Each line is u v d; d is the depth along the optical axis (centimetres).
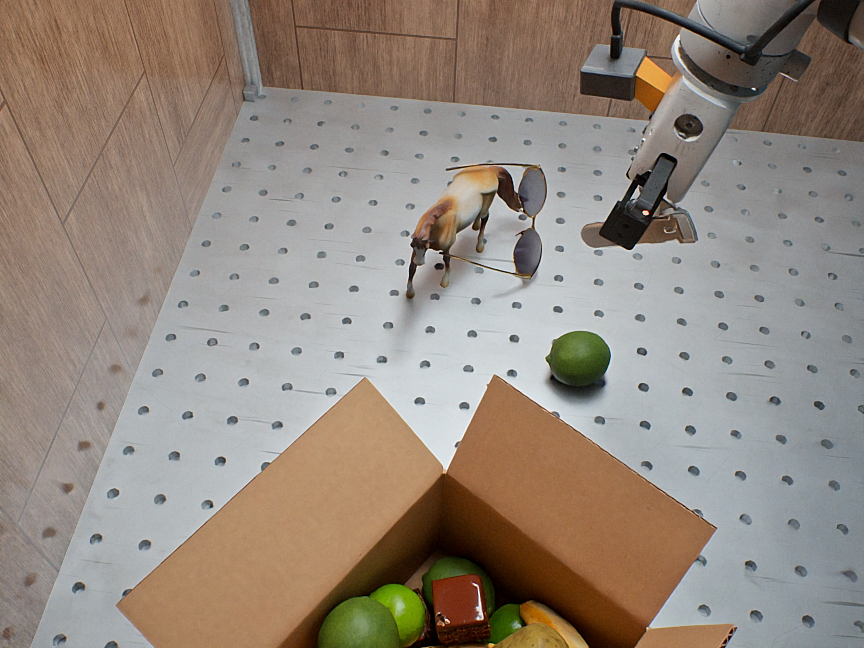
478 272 107.8
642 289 106.1
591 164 119.2
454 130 123.0
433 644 76.5
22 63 66.4
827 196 116.4
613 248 109.4
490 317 102.0
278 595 62.7
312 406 93.8
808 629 79.8
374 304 102.8
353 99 126.8
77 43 74.8
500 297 104.0
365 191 114.8
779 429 93.3
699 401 95.4
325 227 111.1
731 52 56.0
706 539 59.9
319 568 64.5
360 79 125.3
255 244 108.4
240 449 90.3
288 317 101.3
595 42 115.9
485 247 109.0
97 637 77.8
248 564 62.1
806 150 122.3
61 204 75.1
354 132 122.2
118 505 86.0
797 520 86.7
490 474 68.8
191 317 101.0
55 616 78.9
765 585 82.4
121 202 87.5
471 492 70.3
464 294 104.1
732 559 84.0
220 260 106.6
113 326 88.7
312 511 65.1
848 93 117.6
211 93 111.4
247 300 102.8
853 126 121.9
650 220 68.3
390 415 69.7
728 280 106.5
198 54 105.1
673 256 108.8
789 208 114.8
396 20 116.7
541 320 101.9
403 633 68.5
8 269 67.6
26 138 68.2
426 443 91.3
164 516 85.4
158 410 93.0
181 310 101.6
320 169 117.2
